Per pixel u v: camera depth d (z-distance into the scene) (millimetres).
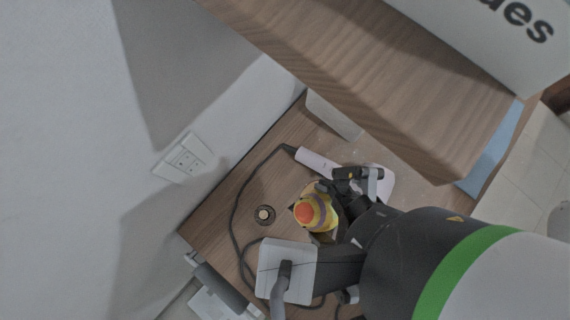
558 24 66
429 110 95
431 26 99
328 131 628
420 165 102
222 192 600
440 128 93
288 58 109
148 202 402
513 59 86
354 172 272
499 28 81
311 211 331
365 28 102
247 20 107
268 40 108
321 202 337
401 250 165
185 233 582
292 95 612
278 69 454
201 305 1312
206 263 683
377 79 97
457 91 96
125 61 206
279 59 115
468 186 594
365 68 98
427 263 146
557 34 69
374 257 179
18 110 159
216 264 568
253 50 350
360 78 97
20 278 261
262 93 469
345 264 193
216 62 305
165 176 376
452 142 92
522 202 1427
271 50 113
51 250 280
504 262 117
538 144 1499
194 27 241
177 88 281
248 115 486
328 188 316
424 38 101
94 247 357
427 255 150
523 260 112
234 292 657
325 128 630
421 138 92
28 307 306
